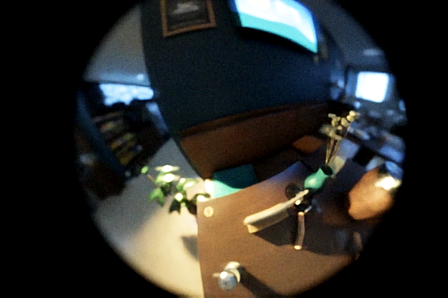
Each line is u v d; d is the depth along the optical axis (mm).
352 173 147
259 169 654
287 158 683
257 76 500
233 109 567
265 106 632
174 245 301
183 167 1415
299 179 241
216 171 643
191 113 486
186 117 485
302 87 653
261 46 389
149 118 2114
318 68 590
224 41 324
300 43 352
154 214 545
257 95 570
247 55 408
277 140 702
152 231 345
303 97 717
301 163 299
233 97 528
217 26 254
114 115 745
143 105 1807
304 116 698
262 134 611
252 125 548
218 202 230
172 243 313
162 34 170
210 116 539
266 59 449
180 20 156
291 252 66
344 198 100
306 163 290
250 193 247
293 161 633
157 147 2287
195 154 511
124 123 1030
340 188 138
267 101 617
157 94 347
